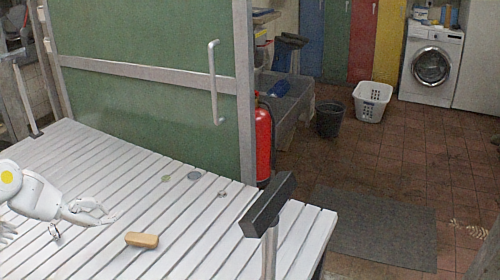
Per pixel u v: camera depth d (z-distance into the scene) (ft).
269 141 4.809
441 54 9.238
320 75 12.399
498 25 7.964
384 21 10.343
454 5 10.010
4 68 7.852
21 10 8.483
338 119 8.556
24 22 8.585
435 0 10.323
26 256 2.418
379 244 5.279
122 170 3.680
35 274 2.249
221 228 2.812
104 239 2.687
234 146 3.871
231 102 3.622
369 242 5.366
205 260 2.483
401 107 10.273
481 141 7.924
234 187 3.338
